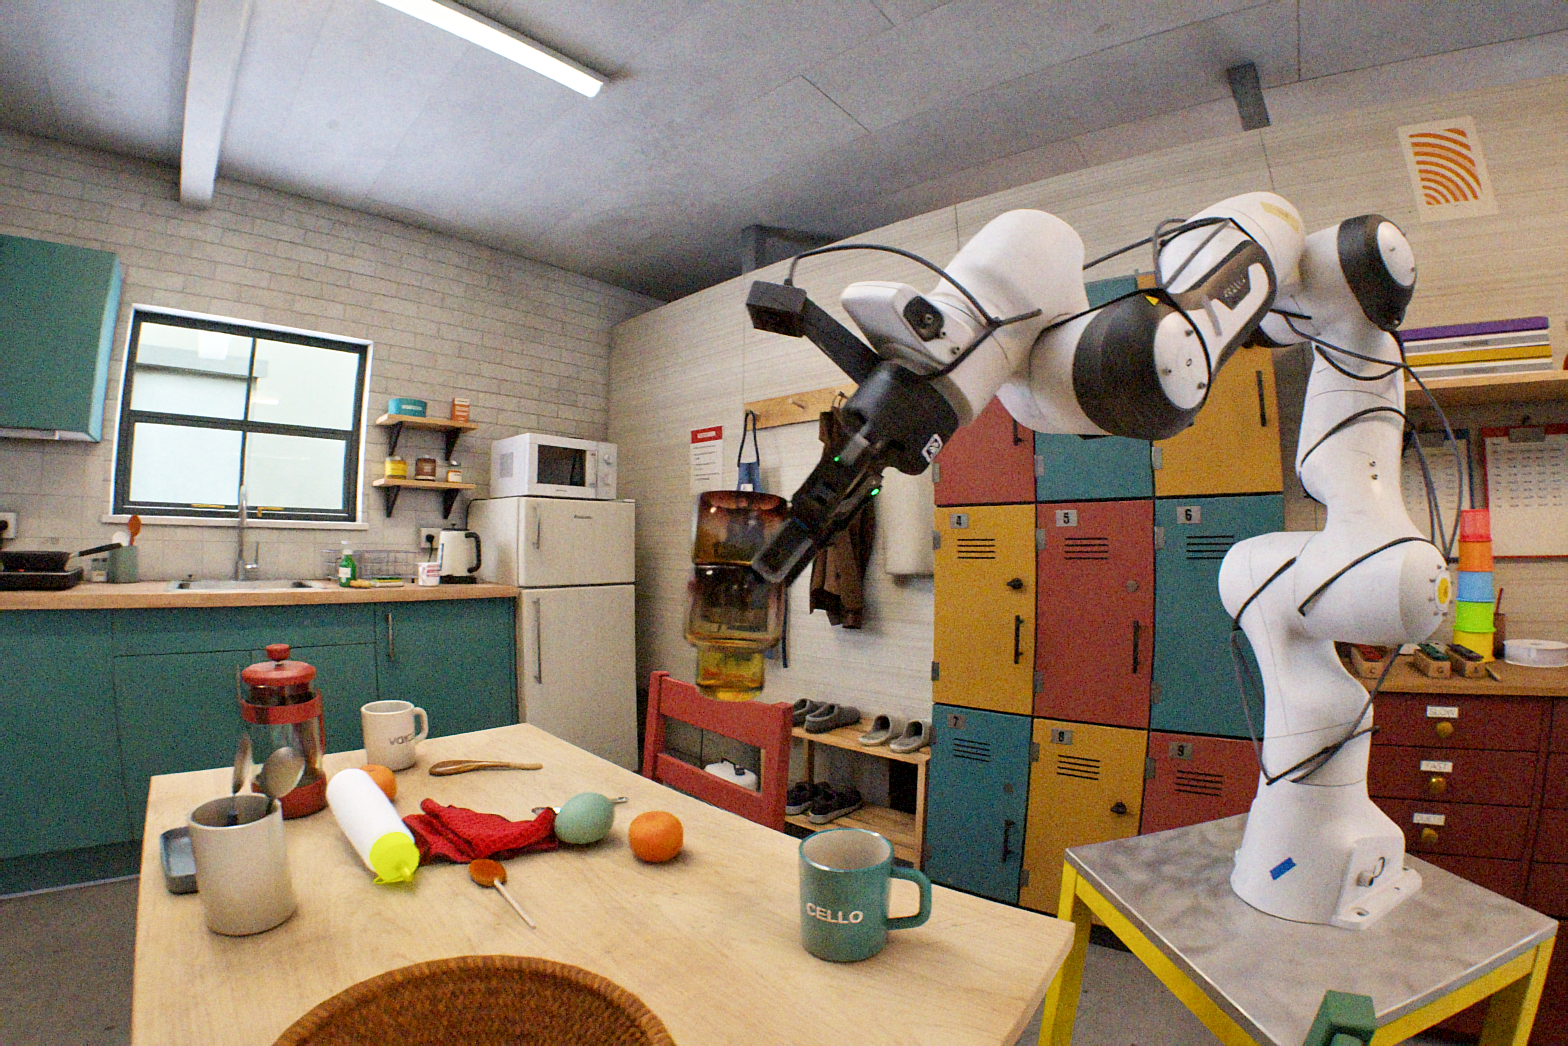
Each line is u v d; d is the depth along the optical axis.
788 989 0.420
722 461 2.797
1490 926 0.349
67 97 1.233
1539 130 0.914
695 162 2.242
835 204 2.577
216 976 0.330
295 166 1.934
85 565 1.560
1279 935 0.433
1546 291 0.949
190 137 1.430
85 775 1.192
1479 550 0.961
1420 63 1.207
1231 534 1.233
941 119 1.941
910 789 2.263
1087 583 1.451
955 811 1.640
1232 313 0.394
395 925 0.453
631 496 3.234
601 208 2.566
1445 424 0.441
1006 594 1.590
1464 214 1.069
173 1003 0.289
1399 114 1.150
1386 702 0.923
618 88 1.777
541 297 3.093
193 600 1.464
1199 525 1.281
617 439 3.340
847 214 2.663
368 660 1.910
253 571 1.988
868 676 2.263
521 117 1.879
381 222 2.435
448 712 2.120
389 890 0.508
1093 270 1.772
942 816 1.664
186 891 0.418
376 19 1.324
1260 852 0.503
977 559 1.649
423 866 0.565
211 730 1.494
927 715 2.098
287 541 2.150
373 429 2.445
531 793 0.795
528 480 2.477
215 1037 0.274
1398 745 0.902
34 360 1.276
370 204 2.308
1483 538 0.957
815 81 1.771
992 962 0.440
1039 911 1.477
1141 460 1.376
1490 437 1.050
